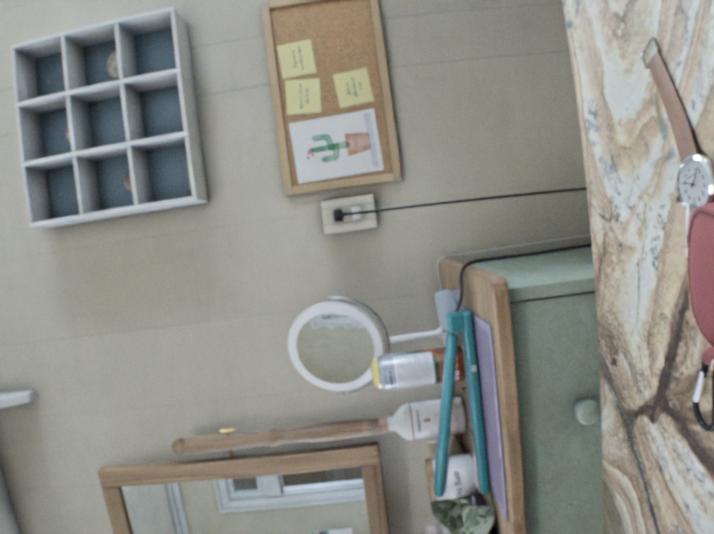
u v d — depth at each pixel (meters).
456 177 1.070
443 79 1.051
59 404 1.126
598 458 0.634
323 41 1.035
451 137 1.062
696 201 0.293
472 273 0.704
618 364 0.455
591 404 0.596
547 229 1.078
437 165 1.068
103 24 0.963
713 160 0.285
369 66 1.039
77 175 0.993
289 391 1.116
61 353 1.114
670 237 0.346
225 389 1.118
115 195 1.074
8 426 1.133
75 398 1.124
